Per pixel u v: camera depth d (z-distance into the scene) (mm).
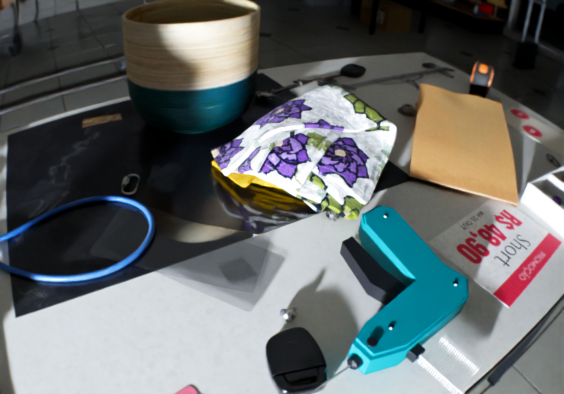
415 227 411
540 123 664
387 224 372
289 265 363
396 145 539
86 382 256
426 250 348
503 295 341
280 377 265
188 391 262
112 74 2395
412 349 279
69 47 2923
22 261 336
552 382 910
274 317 318
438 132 525
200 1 538
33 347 270
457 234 405
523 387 909
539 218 436
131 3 4270
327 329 312
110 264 345
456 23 4360
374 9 3241
